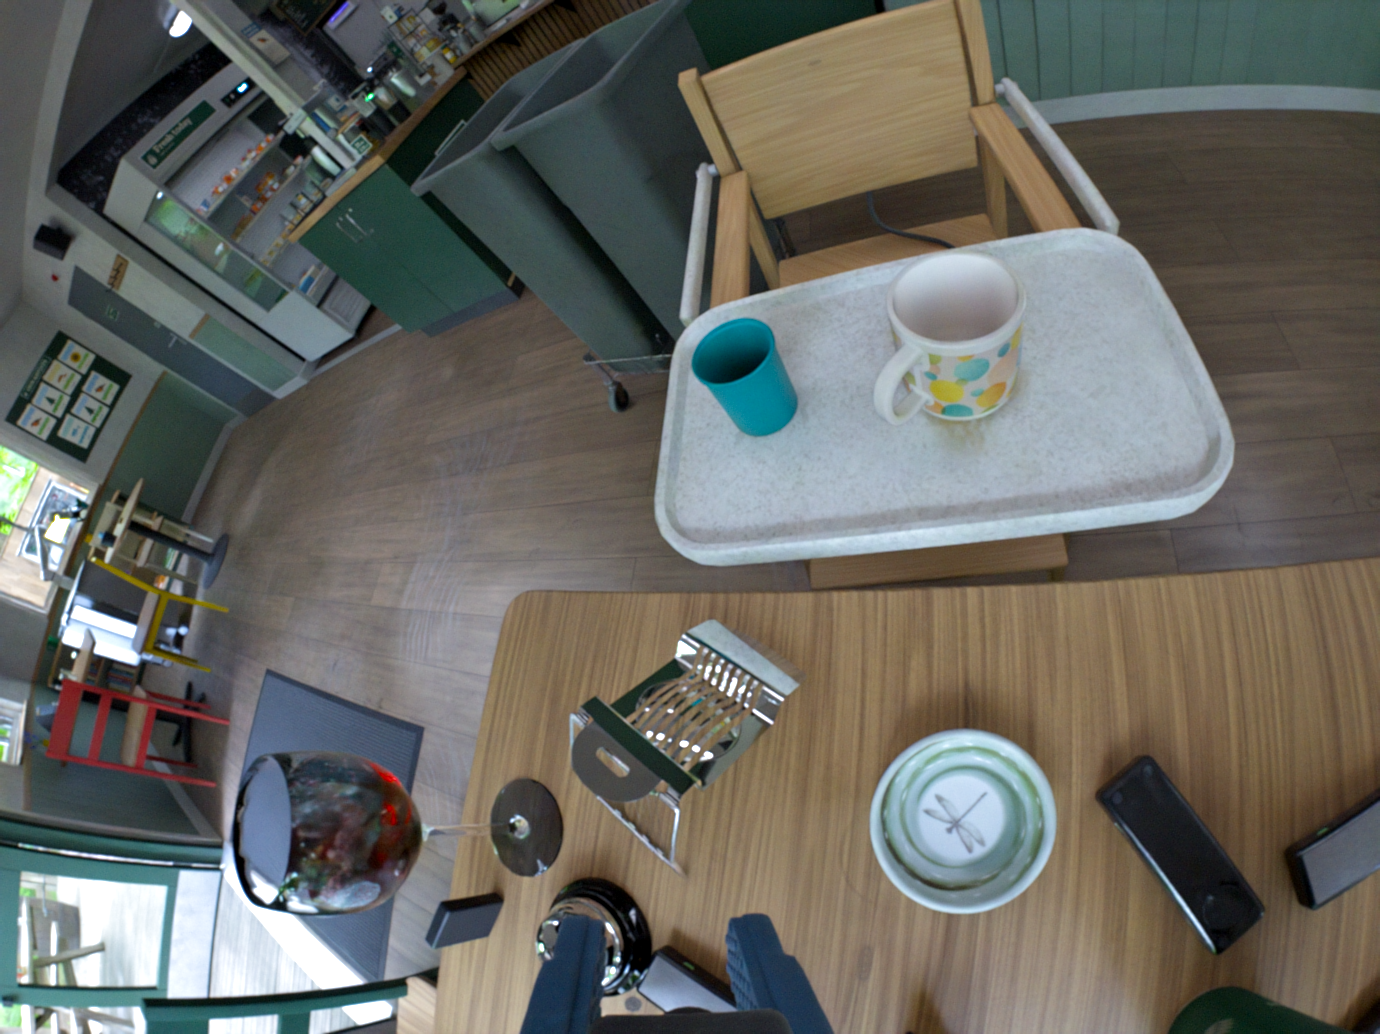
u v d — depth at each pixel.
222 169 2.648
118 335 3.020
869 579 0.750
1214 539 0.750
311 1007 0.497
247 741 1.956
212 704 2.299
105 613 2.442
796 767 0.295
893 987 0.215
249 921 1.486
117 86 1.788
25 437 2.640
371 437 2.447
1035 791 0.217
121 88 1.858
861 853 0.257
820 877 0.260
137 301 2.642
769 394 0.369
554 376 1.877
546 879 0.330
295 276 3.280
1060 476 0.294
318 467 2.670
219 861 1.715
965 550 0.700
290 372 3.419
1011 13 1.054
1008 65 1.206
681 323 1.209
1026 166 0.421
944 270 0.309
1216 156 0.996
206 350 3.201
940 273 0.312
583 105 0.685
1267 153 0.907
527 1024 0.070
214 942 1.545
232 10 1.157
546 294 1.231
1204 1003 0.129
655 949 0.278
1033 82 1.229
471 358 2.260
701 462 0.430
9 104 0.933
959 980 0.202
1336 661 0.167
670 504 0.419
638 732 0.270
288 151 3.194
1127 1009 0.154
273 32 2.831
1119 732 0.220
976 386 0.295
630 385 1.658
